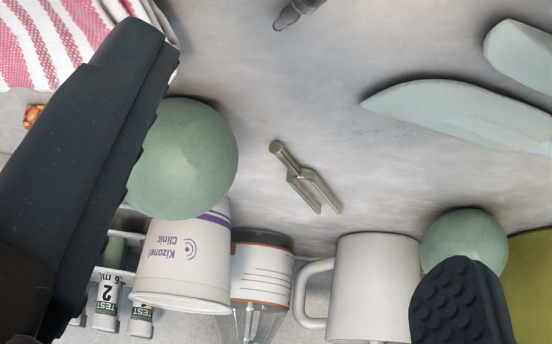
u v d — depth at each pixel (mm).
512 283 464
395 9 223
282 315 608
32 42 240
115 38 88
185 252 425
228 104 317
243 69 281
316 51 259
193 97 313
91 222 61
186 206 291
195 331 591
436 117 285
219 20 244
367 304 489
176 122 283
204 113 291
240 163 396
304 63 270
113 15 207
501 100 265
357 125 324
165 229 435
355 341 548
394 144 341
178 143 279
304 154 370
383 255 502
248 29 249
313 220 502
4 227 52
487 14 217
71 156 64
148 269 426
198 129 283
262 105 314
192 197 287
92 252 58
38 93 326
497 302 110
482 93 262
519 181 373
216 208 448
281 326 604
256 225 536
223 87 300
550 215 431
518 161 343
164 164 279
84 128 68
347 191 425
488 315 105
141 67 85
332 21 236
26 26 234
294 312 544
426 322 117
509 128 283
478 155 342
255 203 475
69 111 68
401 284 496
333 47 254
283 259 540
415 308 122
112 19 206
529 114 272
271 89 296
